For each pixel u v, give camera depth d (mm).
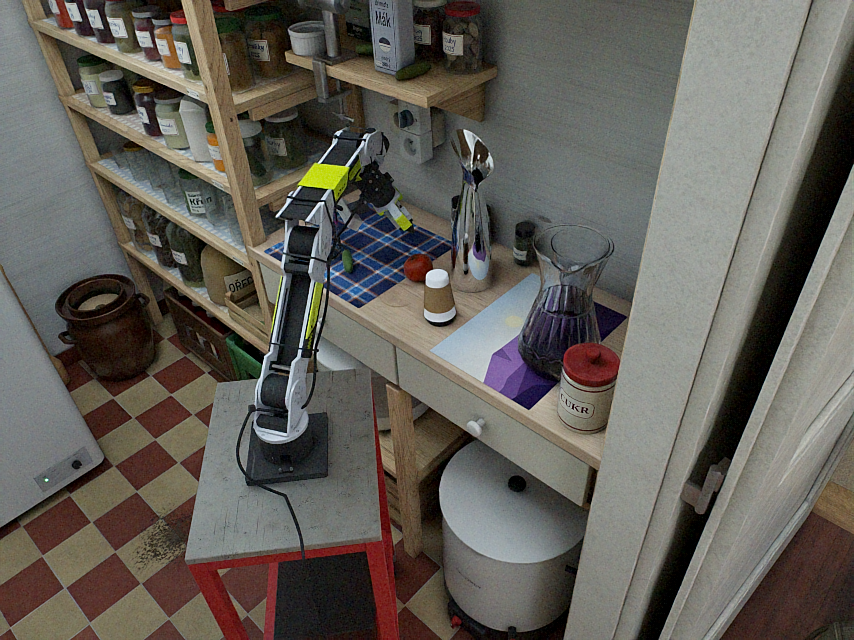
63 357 2529
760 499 860
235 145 1431
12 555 1941
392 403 1491
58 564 1914
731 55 552
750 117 566
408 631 1730
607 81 1167
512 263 1499
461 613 1691
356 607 1453
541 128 1316
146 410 2368
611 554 1041
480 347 1286
